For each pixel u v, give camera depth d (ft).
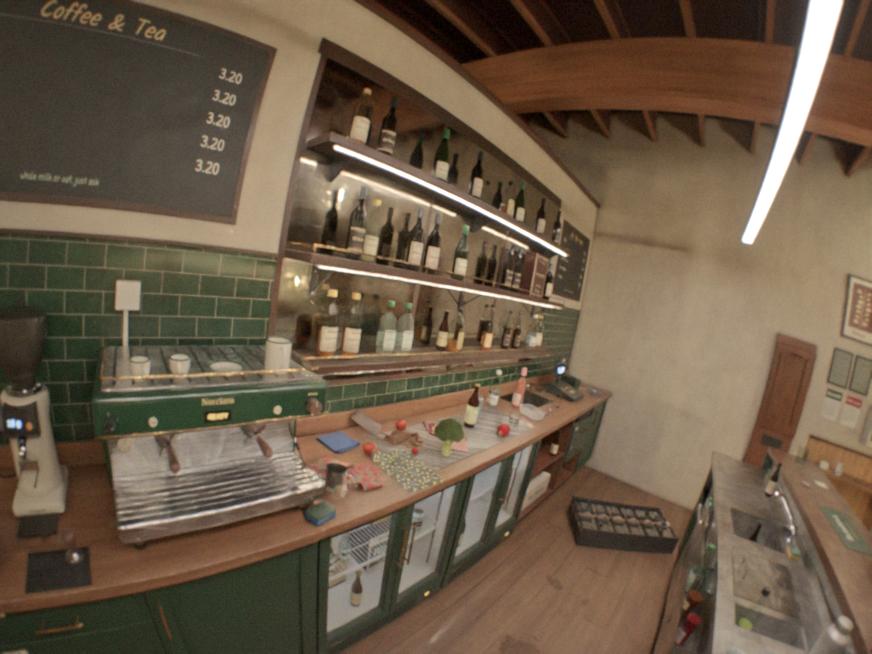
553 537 8.540
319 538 3.443
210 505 2.908
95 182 2.490
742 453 9.101
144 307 3.283
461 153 6.595
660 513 9.161
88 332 2.790
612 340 12.592
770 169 3.657
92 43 1.897
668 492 10.863
